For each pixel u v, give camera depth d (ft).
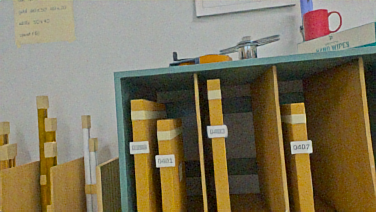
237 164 3.840
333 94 2.848
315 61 2.352
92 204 3.818
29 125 4.295
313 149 3.554
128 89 2.649
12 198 3.455
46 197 3.902
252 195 3.745
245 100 3.859
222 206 2.372
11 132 4.325
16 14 4.378
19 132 4.310
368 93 3.446
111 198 3.285
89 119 3.938
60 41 4.286
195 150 3.981
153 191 2.570
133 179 2.592
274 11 3.922
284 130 2.635
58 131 4.236
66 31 4.272
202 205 3.480
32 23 4.342
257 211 3.144
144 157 2.402
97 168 3.039
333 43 2.991
